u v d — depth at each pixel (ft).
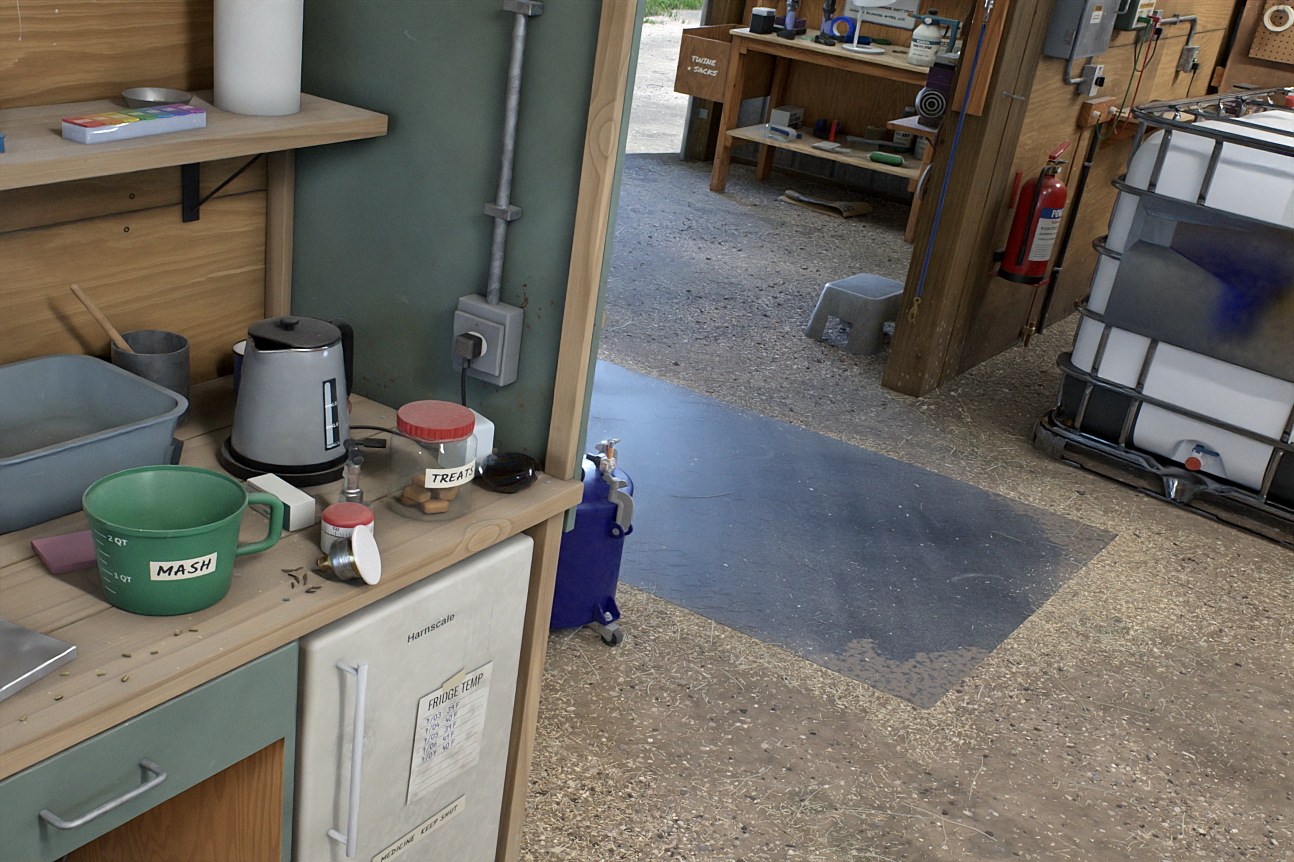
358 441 6.785
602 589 10.662
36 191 6.346
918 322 15.942
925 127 16.032
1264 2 20.181
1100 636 11.767
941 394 16.463
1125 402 14.388
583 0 6.087
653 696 10.260
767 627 11.296
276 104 6.486
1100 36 15.520
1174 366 13.974
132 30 6.425
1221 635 12.019
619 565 10.820
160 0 6.481
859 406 15.854
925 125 16.111
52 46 6.145
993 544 13.080
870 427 15.327
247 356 6.429
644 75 33.428
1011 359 17.871
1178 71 19.540
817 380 16.442
